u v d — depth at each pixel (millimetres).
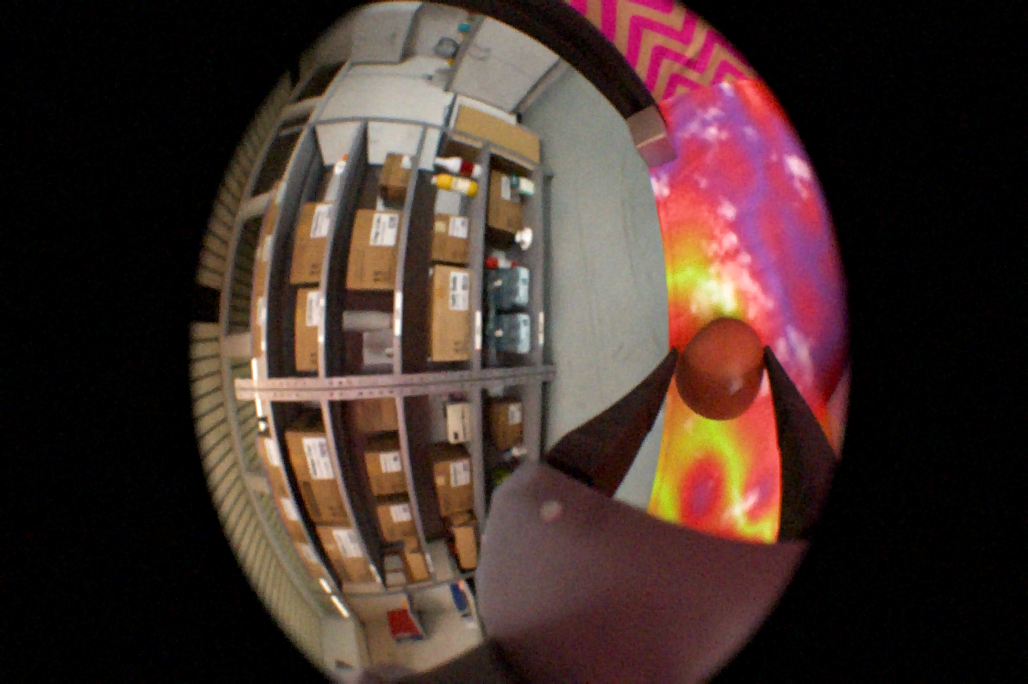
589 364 1107
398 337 824
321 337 614
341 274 882
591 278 1072
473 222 1067
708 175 99
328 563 576
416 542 930
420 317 1289
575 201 1122
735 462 95
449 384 969
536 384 1284
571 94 994
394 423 1006
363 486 1043
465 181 976
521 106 1445
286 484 449
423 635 935
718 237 107
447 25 582
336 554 601
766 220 61
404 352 1241
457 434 1046
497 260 1337
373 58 536
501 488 66
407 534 875
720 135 72
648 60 69
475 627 970
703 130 85
